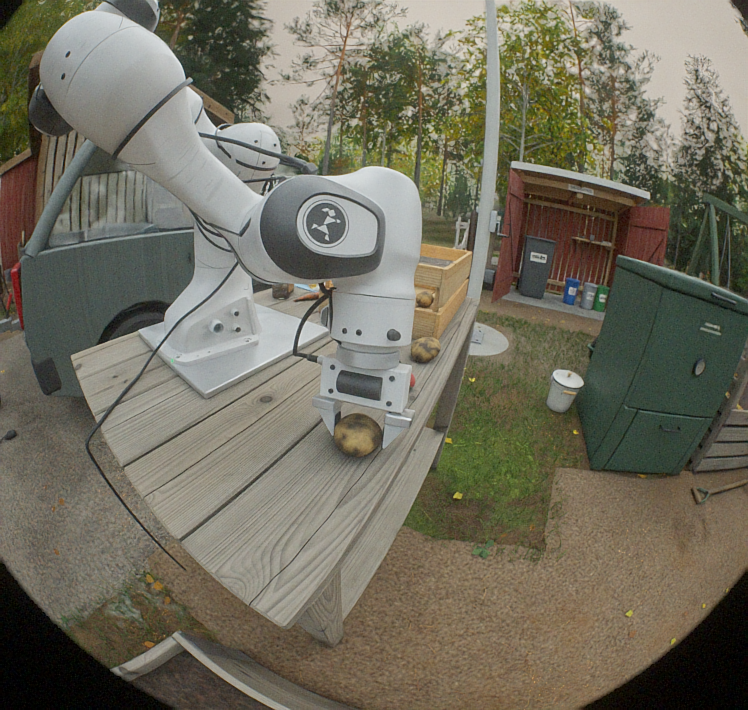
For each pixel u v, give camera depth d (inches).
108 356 14.61
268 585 5.17
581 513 30.16
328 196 8.35
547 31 289.94
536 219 176.40
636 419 34.07
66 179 23.41
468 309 33.41
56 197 22.20
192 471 8.84
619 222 144.40
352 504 9.01
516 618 15.65
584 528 27.04
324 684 7.84
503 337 103.37
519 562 24.47
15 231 93.09
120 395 11.31
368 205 9.20
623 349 42.29
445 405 40.22
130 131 5.65
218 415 12.58
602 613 10.65
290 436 12.22
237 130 13.84
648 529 20.87
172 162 8.47
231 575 5.13
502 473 42.36
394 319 10.63
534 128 585.41
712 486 19.49
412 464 34.71
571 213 164.01
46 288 22.29
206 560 5.34
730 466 19.08
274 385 16.00
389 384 11.20
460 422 56.69
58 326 24.80
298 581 5.57
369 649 13.65
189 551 5.43
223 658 5.62
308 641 13.88
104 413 9.79
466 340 36.78
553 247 153.23
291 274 8.67
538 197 172.09
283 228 7.94
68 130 6.30
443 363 20.52
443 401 40.22
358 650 13.42
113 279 34.13
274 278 10.18
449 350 22.65
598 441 40.88
